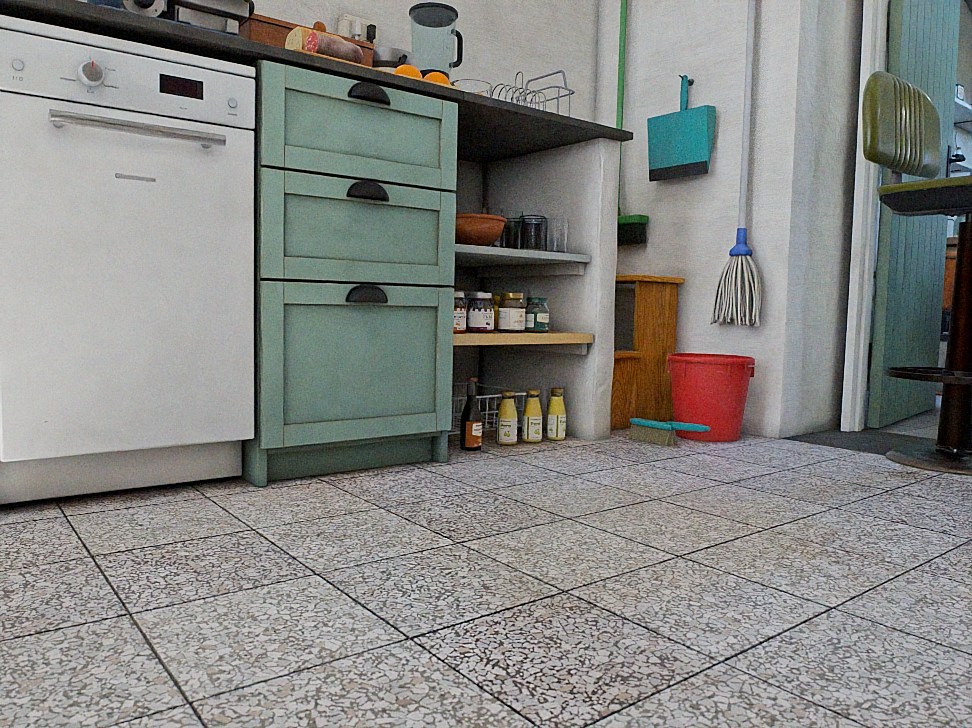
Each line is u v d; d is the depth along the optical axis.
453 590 1.004
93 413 1.316
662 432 2.123
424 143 1.698
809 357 2.346
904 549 1.216
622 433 2.304
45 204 1.244
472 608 0.945
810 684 0.766
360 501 1.445
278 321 1.509
